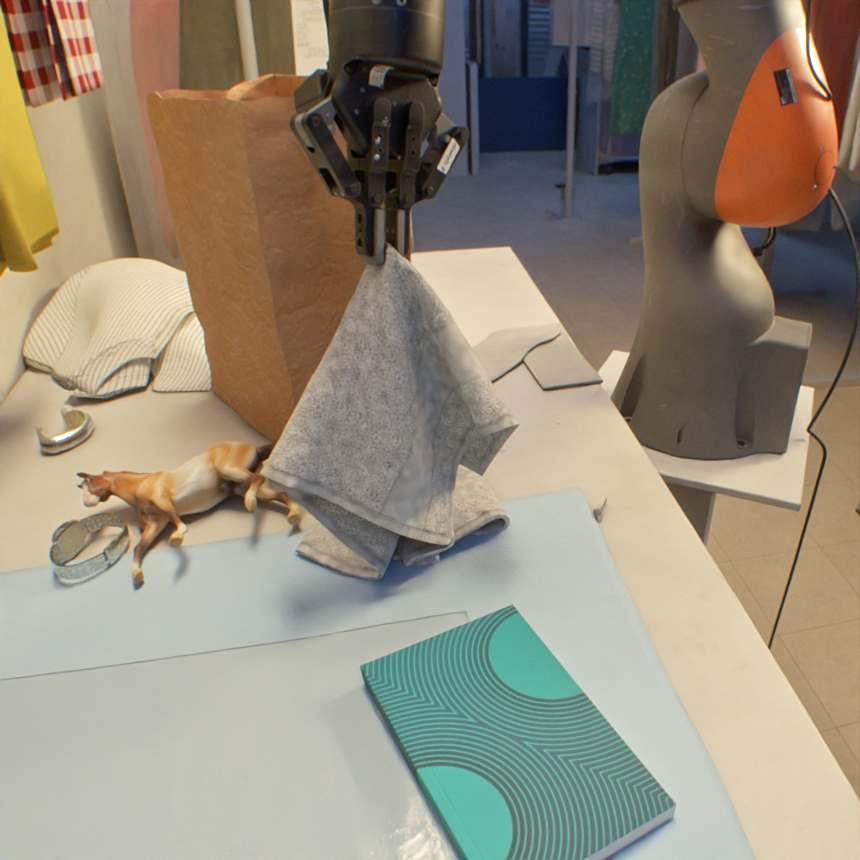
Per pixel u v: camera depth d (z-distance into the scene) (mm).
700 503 1039
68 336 947
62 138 1093
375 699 496
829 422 2701
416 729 469
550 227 4697
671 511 698
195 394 872
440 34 417
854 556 2074
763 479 892
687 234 835
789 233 4847
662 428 921
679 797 453
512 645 530
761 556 2064
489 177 5960
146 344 883
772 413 914
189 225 681
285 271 619
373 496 535
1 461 750
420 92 445
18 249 632
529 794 435
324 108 412
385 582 607
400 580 609
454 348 506
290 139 565
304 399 502
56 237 1071
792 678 1707
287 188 584
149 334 896
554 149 6404
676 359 883
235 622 564
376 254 472
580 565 626
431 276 1216
